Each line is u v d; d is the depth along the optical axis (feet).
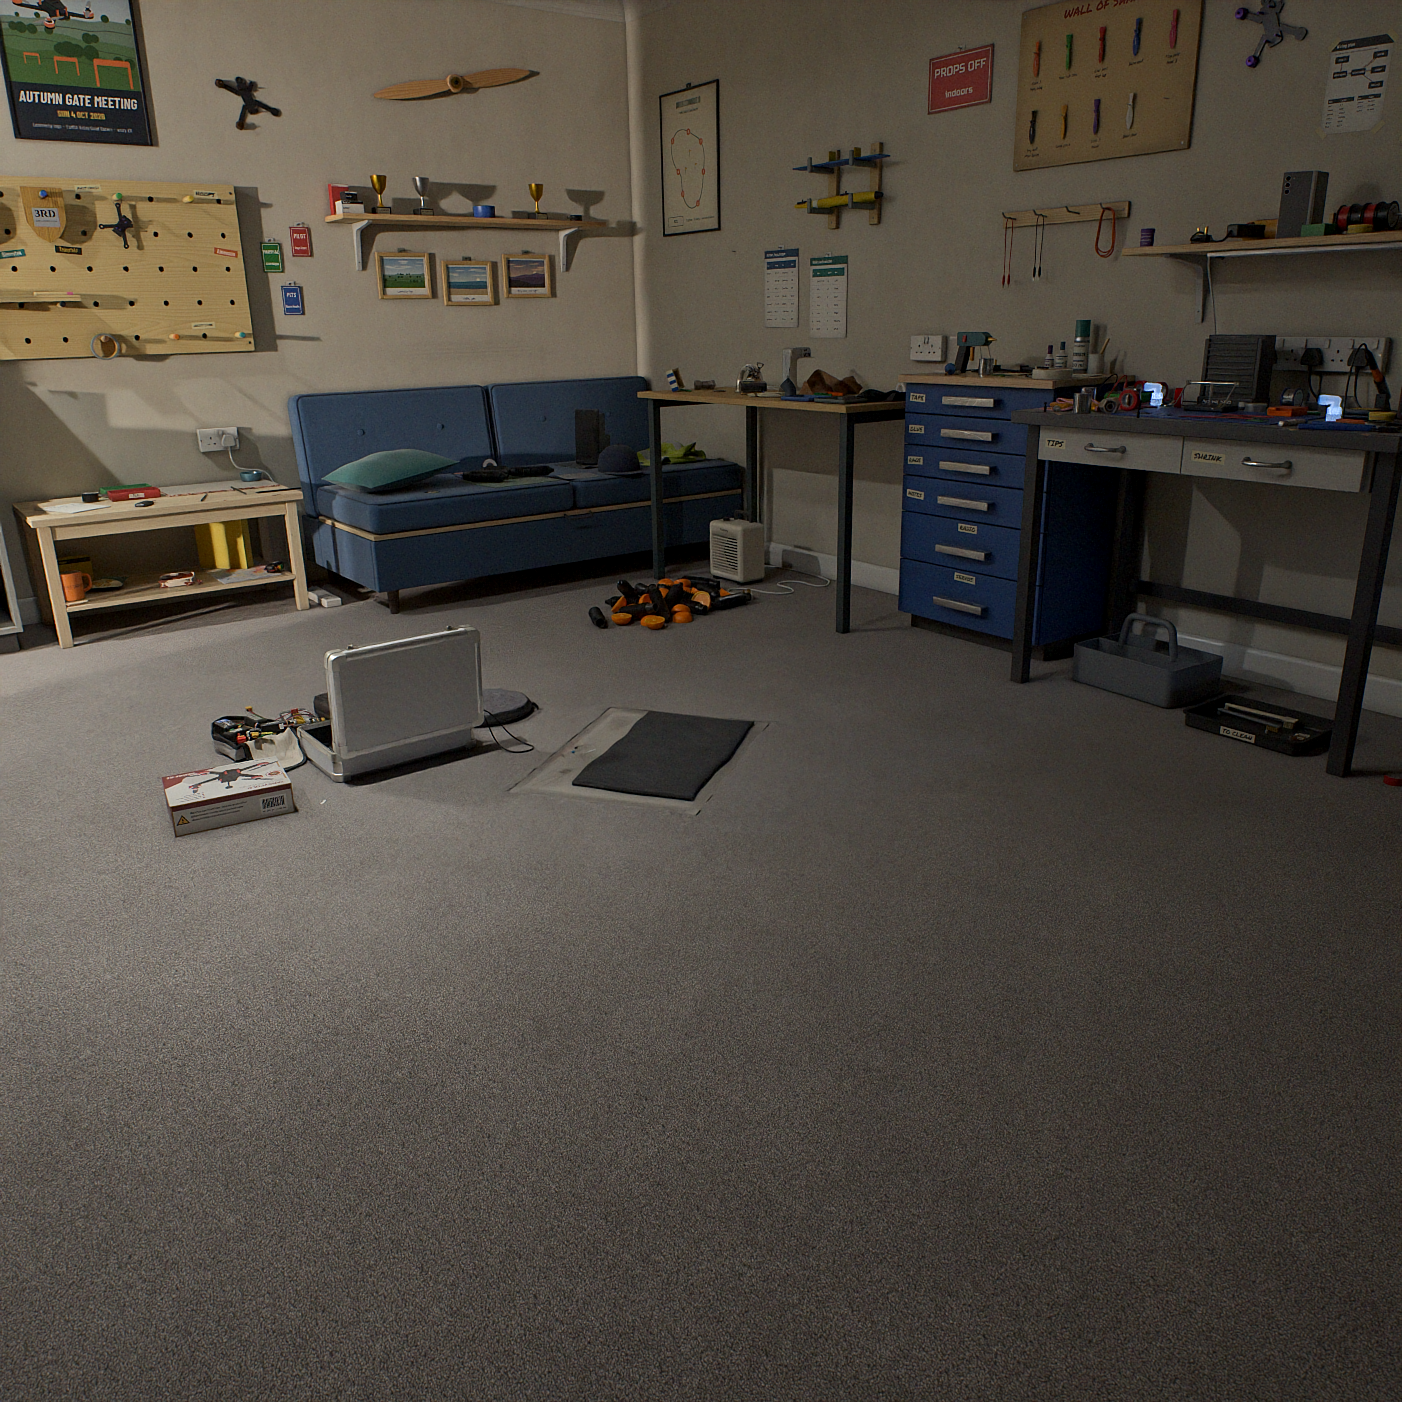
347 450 15.141
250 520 15.115
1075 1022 5.667
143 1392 3.770
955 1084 5.229
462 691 9.090
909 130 12.805
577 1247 4.346
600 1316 4.040
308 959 6.366
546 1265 4.265
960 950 6.333
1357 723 8.466
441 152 15.423
